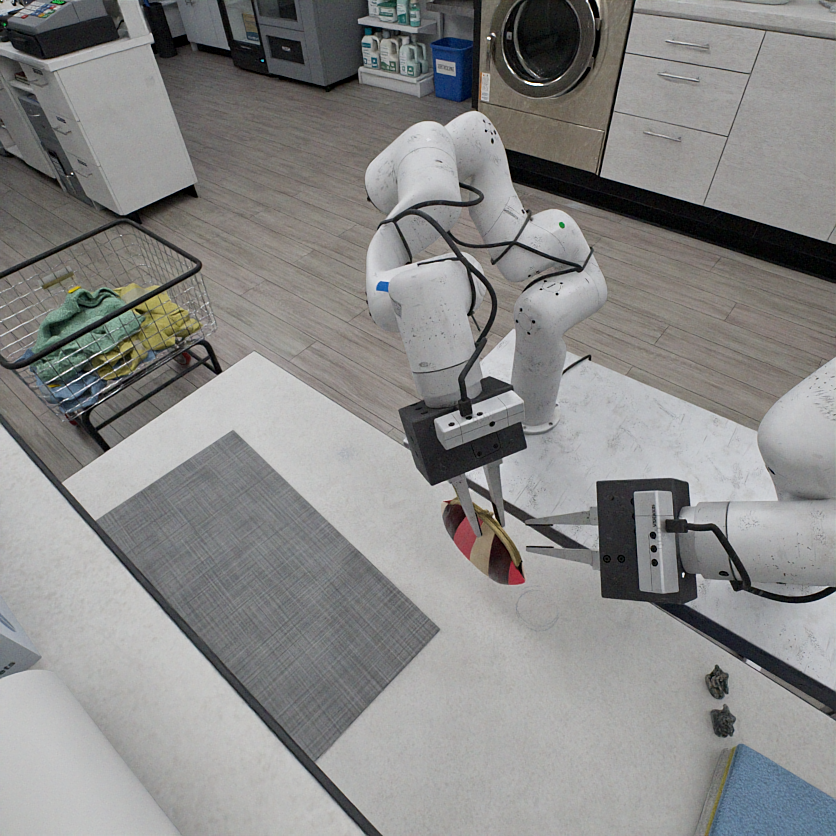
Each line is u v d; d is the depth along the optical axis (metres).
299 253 3.003
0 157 4.175
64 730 0.187
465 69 4.315
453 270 0.551
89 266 3.016
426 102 4.524
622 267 2.780
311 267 2.902
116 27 2.982
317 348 2.453
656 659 0.698
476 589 0.773
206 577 0.800
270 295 2.746
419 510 0.865
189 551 0.830
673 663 0.694
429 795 0.610
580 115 2.940
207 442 0.980
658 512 0.477
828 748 0.621
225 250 3.061
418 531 0.840
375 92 4.752
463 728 0.655
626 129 2.817
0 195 3.705
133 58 2.846
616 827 0.583
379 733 0.655
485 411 0.531
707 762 0.619
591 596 0.758
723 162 2.615
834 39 2.103
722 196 2.711
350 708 0.673
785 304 2.525
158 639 0.247
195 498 0.896
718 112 2.501
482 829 0.587
